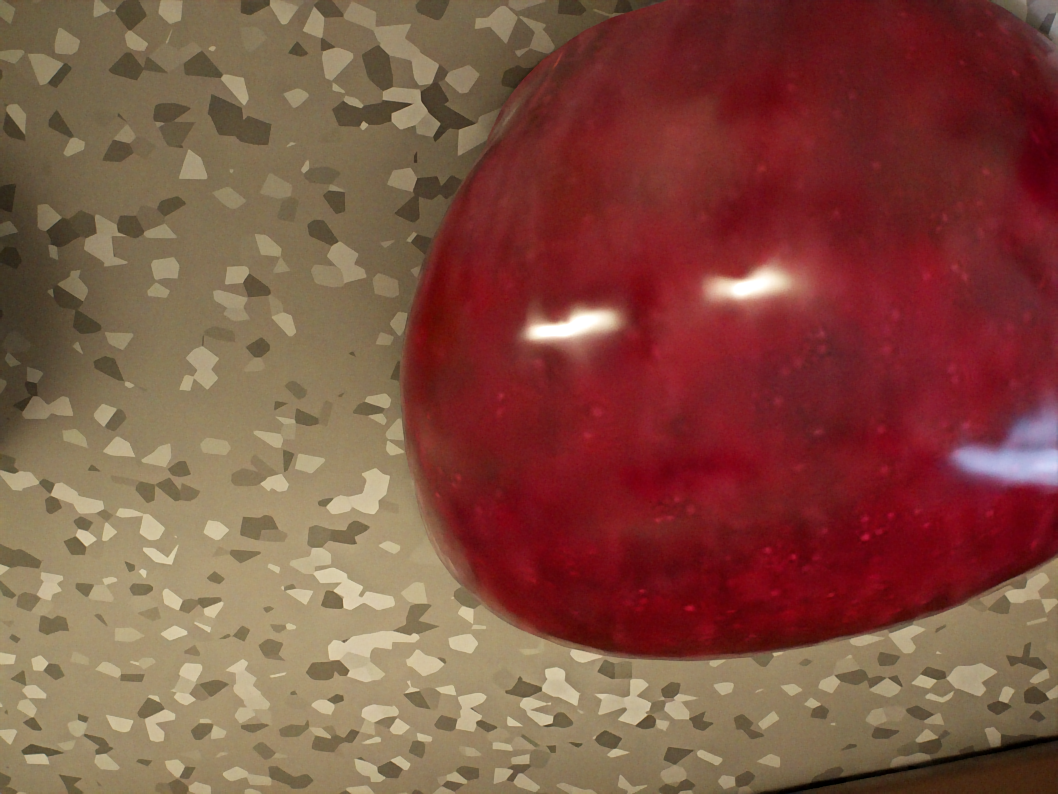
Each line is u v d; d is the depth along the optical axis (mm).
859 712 205
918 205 139
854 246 138
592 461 142
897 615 156
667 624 153
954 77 143
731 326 139
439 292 145
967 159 141
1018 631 197
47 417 186
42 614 203
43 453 189
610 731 209
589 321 140
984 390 142
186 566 197
